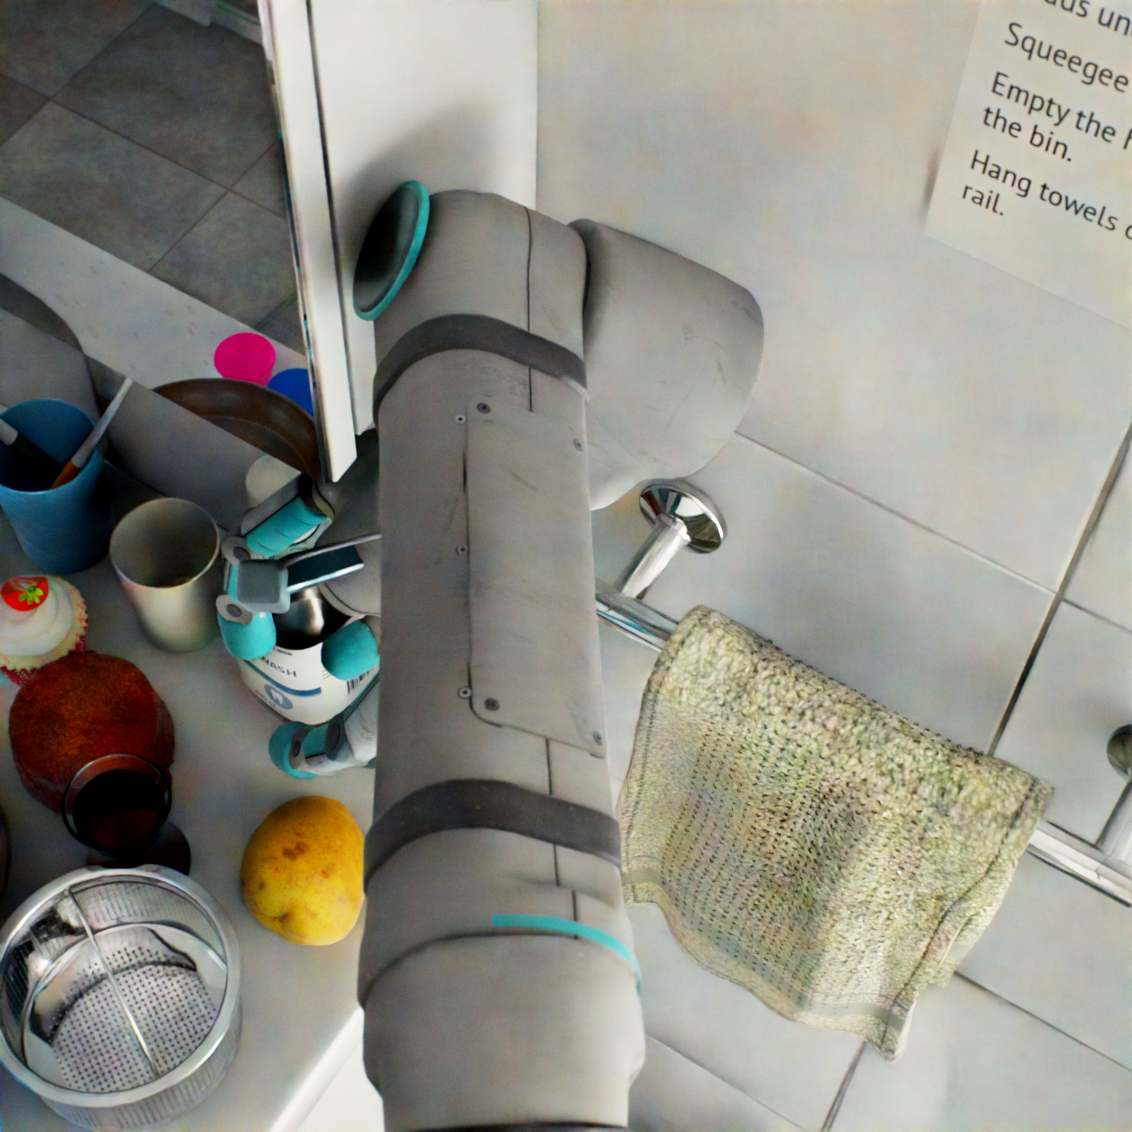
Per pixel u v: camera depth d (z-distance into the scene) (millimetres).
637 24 756
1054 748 963
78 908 1029
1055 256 723
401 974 521
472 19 730
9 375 1324
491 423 645
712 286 742
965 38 674
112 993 1130
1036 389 783
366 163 710
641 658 1128
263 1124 1092
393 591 623
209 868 1173
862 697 919
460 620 595
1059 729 948
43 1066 1107
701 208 813
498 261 693
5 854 1150
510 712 576
